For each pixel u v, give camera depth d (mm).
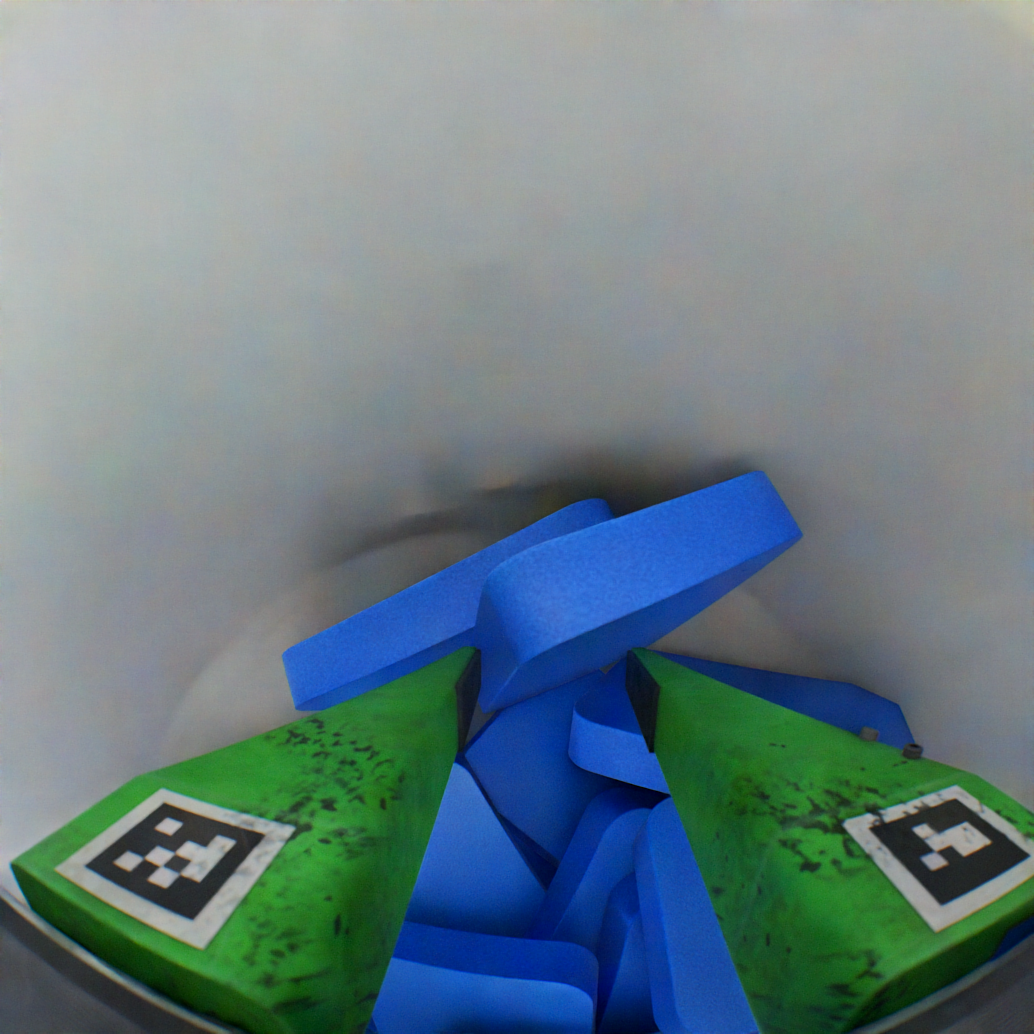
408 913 135
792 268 66
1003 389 59
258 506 127
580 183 60
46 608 86
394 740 64
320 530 158
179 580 128
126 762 136
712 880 50
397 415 115
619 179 59
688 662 196
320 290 73
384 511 164
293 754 55
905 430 83
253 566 152
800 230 59
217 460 102
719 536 98
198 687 171
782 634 189
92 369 62
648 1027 109
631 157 55
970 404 67
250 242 60
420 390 107
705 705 76
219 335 73
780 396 95
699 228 65
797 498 124
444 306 84
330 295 75
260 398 92
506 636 93
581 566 91
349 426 113
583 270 77
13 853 71
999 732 94
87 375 62
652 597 89
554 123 51
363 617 140
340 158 52
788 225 59
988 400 63
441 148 54
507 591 92
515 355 99
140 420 78
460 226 67
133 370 68
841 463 103
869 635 144
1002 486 72
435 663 108
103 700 119
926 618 115
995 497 75
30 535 73
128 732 136
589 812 150
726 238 65
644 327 89
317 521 151
